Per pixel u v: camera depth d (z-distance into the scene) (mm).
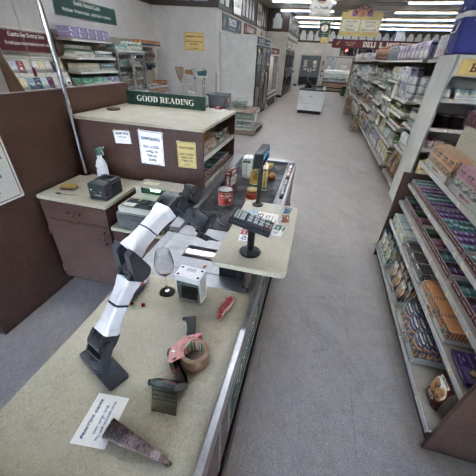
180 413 867
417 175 2654
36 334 2080
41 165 2092
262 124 8948
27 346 1995
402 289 2246
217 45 8278
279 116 10338
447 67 3327
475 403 1316
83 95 2351
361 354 2084
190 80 8935
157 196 2158
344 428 1657
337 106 13505
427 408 1623
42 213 2170
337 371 1959
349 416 1714
